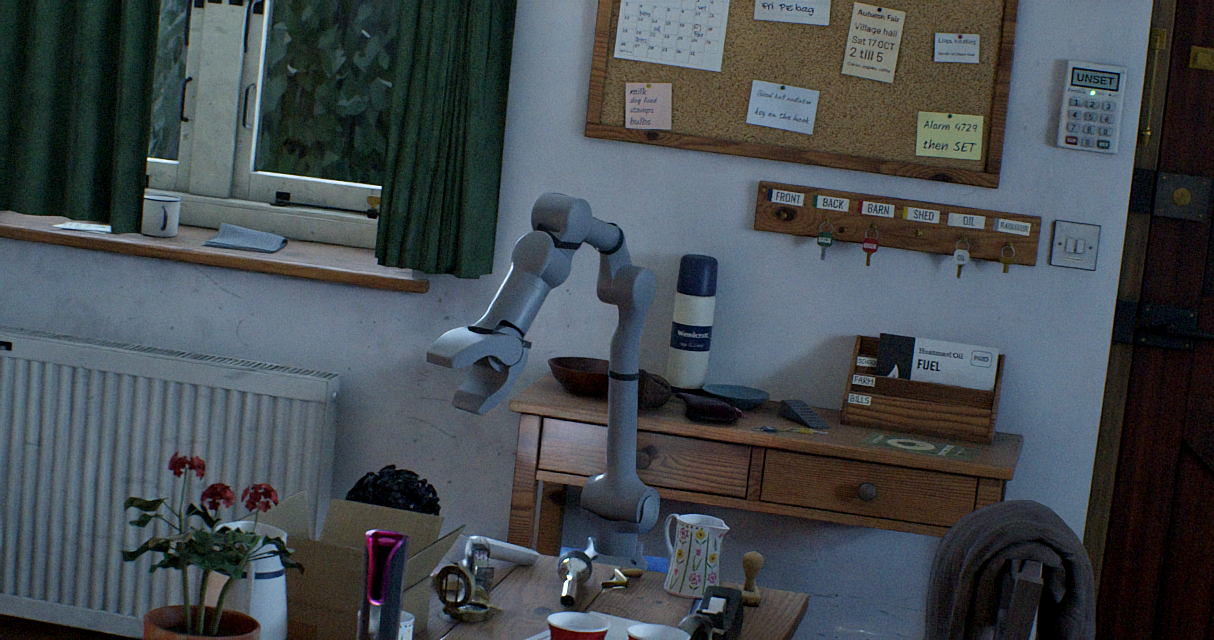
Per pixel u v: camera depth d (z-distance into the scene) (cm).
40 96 570.6
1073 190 541.0
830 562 560.6
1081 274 543.0
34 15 568.4
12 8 570.7
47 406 576.0
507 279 412.9
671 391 553.0
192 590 575.9
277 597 350.6
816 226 550.2
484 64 551.2
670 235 557.7
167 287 579.6
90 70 567.1
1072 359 545.6
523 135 560.6
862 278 551.4
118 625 579.7
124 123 566.9
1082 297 543.6
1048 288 544.6
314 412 564.8
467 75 551.8
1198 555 551.3
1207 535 550.4
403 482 402.9
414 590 379.2
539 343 565.9
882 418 538.5
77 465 576.8
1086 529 552.7
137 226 572.6
